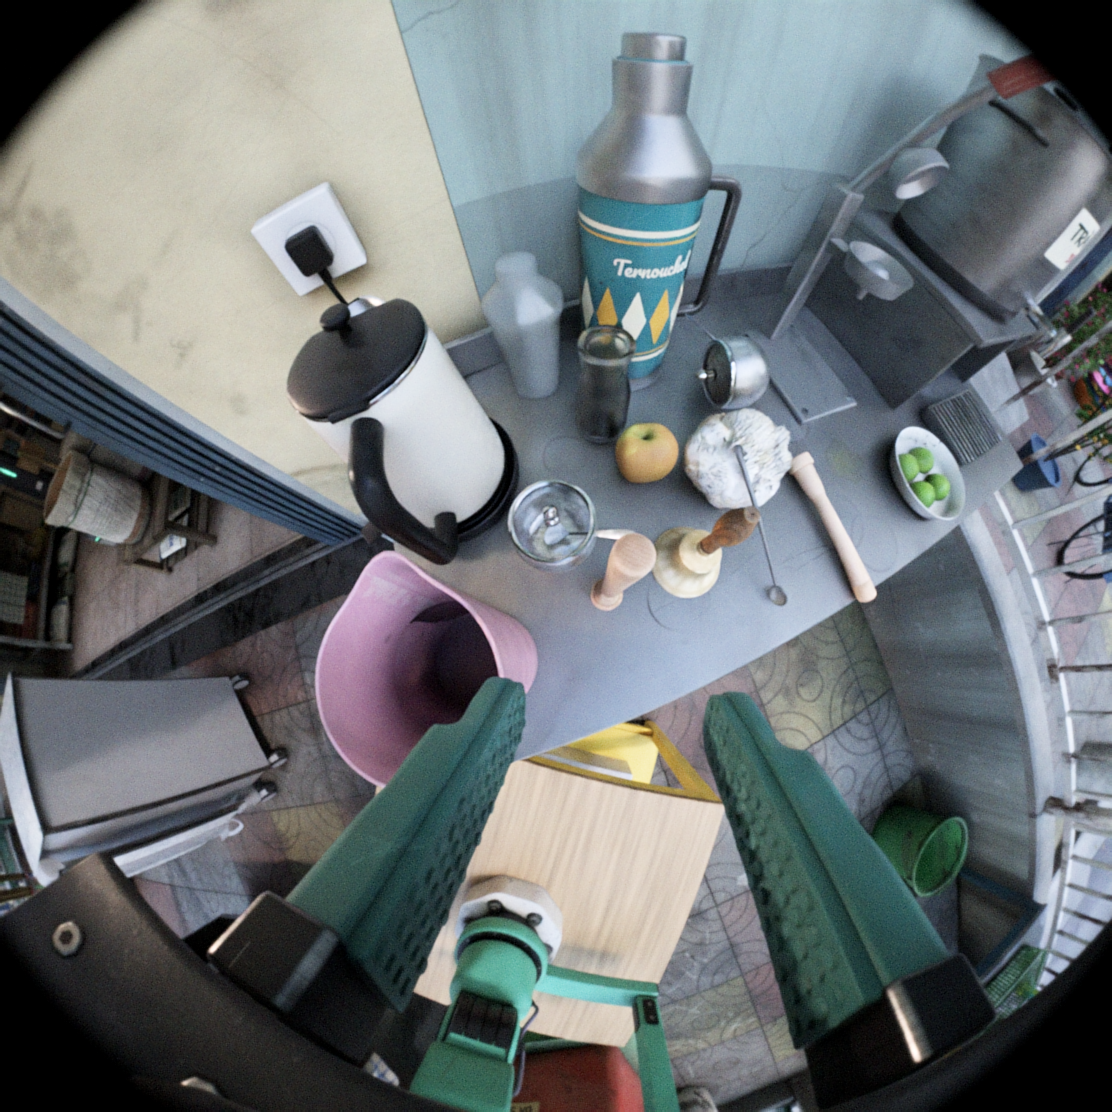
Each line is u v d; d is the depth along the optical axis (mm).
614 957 356
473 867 419
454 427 257
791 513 361
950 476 339
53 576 1329
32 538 1095
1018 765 408
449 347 395
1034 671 427
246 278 229
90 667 1156
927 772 749
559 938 342
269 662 1099
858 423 388
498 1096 99
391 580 203
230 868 848
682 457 391
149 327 201
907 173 131
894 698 886
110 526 818
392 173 210
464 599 175
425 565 378
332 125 149
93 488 723
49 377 218
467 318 403
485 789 59
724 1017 594
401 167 208
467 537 372
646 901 385
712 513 369
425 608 261
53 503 626
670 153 162
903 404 374
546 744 316
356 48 99
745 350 322
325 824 917
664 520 371
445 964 362
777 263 413
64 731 342
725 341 333
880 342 362
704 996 643
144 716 598
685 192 185
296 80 102
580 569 363
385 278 307
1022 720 415
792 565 345
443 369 226
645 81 122
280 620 1143
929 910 503
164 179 106
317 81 110
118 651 1168
